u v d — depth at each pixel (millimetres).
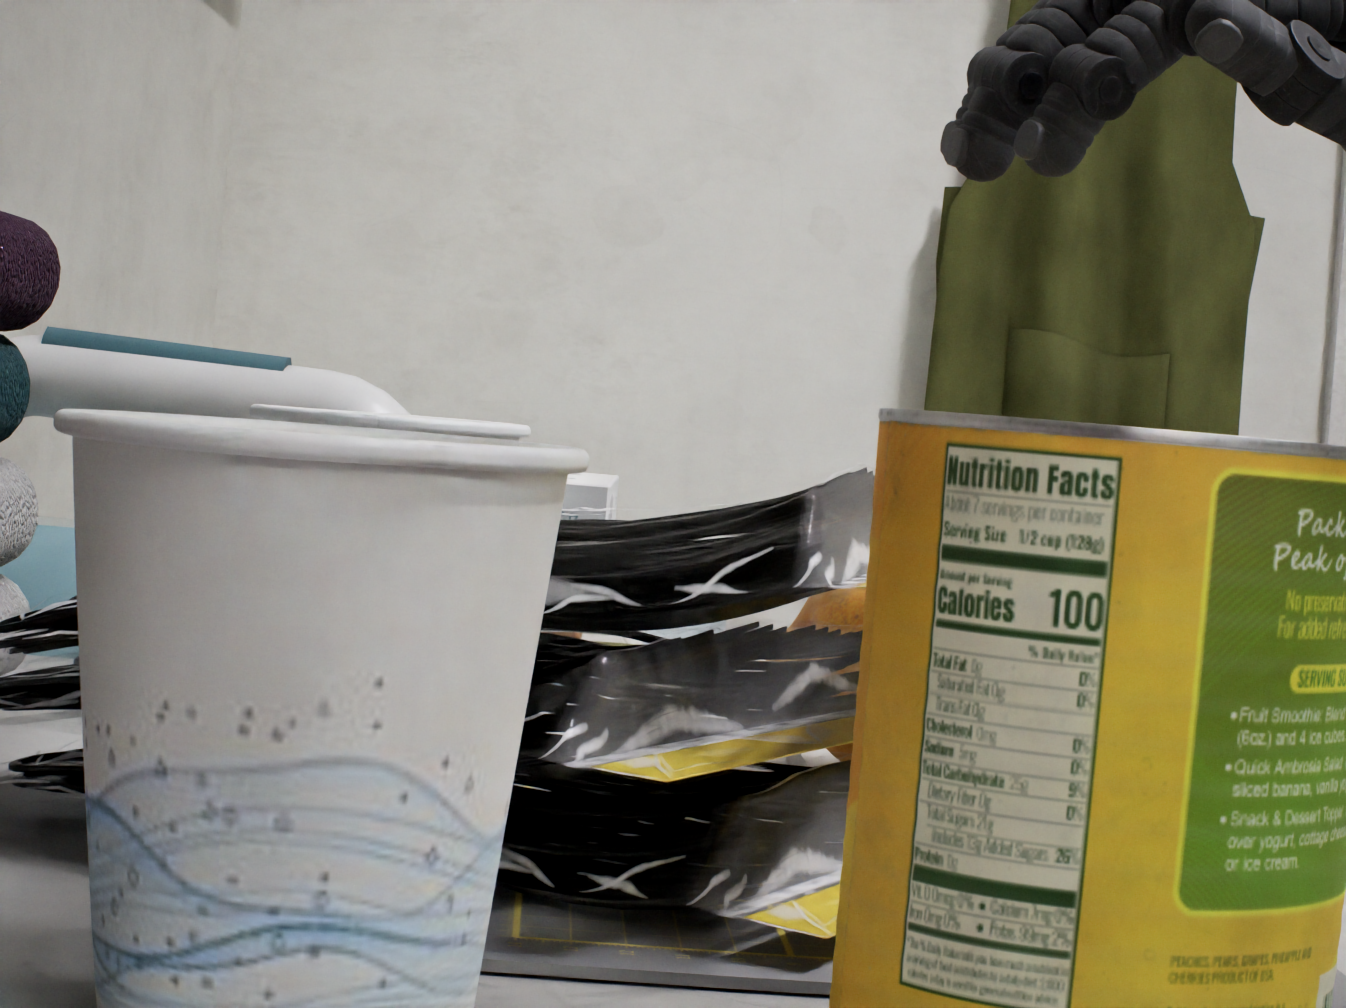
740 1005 426
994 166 558
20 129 1517
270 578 341
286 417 685
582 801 506
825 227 2102
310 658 343
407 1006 358
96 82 1679
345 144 2111
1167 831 336
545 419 2115
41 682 544
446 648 351
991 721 342
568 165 2106
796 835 504
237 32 2102
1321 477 341
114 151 1744
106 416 346
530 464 353
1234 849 339
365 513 341
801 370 2108
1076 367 2049
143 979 355
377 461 338
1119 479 335
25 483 744
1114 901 337
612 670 491
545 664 502
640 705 490
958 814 345
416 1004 359
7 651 724
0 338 741
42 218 1583
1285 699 340
